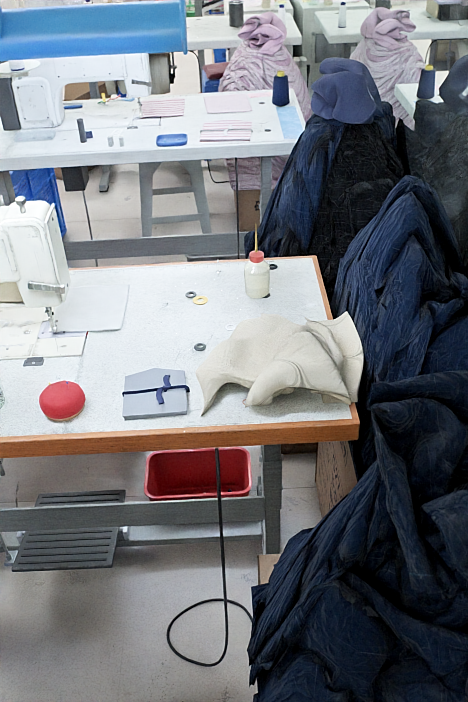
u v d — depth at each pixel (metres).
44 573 1.770
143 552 1.812
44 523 1.534
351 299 1.287
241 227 3.180
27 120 2.248
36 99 2.206
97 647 1.601
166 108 2.378
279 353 1.145
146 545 1.773
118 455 2.099
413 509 0.663
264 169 2.342
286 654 0.843
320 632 0.795
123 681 1.533
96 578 1.753
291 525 1.863
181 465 1.925
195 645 1.596
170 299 1.408
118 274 1.497
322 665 0.794
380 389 0.761
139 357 1.258
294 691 0.808
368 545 0.774
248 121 2.220
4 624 1.656
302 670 0.807
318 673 0.794
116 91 3.406
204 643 1.600
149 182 2.929
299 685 0.804
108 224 3.341
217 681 1.525
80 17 0.758
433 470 0.703
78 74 2.173
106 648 1.598
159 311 1.375
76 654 1.589
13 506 1.953
